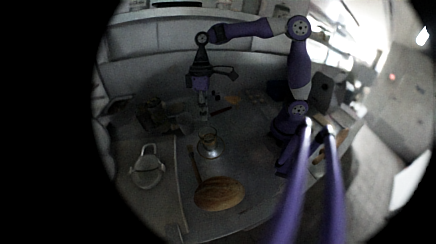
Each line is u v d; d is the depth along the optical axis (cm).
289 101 33.9
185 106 51.1
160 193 17.0
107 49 19.2
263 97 73.5
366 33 272.0
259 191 28.7
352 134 60.9
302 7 65.4
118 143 19.8
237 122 52.3
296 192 6.7
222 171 31.6
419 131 109.8
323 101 74.8
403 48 129.6
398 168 114.4
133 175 15.2
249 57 65.9
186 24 41.6
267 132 45.1
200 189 20.6
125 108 25.8
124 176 13.9
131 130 28.3
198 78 24.3
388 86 182.4
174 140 33.0
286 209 5.4
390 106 177.7
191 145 34.2
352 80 150.7
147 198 13.8
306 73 28.0
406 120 139.8
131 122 30.3
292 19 21.2
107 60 20.6
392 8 73.1
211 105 57.6
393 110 170.8
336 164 9.9
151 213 11.4
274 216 5.1
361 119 80.8
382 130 196.4
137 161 19.0
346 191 92.7
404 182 65.9
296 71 28.0
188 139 37.4
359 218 59.7
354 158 139.2
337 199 6.1
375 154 148.4
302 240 52.6
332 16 77.5
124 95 30.4
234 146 41.2
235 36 24.9
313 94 81.8
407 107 138.0
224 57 58.2
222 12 28.6
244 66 67.9
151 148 26.3
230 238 46.9
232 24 23.2
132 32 26.4
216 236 14.4
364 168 121.9
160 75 43.3
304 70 27.4
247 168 34.8
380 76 198.1
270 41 72.4
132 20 14.2
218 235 14.8
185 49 48.8
